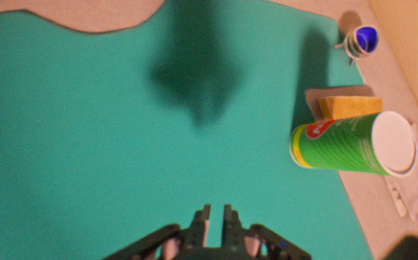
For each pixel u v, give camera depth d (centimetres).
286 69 43.9
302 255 15.7
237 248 14.8
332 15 54.7
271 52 43.8
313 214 36.7
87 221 25.9
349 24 56.1
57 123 27.6
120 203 27.6
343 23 55.3
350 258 36.7
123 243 26.5
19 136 25.9
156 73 34.1
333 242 36.5
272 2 48.2
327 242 36.1
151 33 35.7
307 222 35.9
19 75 27.7
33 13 30.4
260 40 43.7
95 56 31.5
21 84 27.5
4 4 29.6
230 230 17.3
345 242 37.3
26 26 29.6
